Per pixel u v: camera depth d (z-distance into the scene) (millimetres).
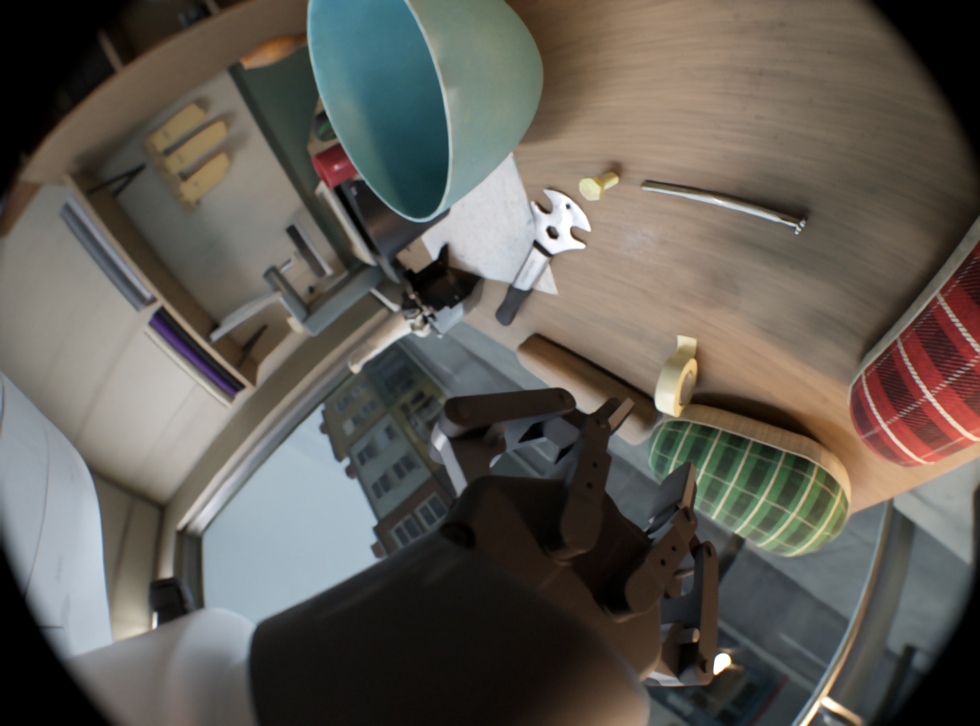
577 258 256
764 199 90
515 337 516
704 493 189
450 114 80
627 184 157
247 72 357
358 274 793
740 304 147
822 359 106
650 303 222
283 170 671
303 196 778
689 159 110
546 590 53
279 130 574
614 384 336
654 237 173
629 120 117
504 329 530
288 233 556
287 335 994
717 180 106
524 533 64
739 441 166
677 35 55
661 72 79
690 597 64
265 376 986
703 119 85
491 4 55
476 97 80
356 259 1063
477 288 454
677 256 168
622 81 98
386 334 612
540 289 344
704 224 133
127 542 381
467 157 106
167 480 703
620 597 50
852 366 86
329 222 905
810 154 53
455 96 74
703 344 199
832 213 60
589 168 169
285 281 662
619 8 58
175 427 707
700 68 63
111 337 397
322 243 929
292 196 750
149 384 574
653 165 131
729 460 166
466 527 61
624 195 166
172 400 674
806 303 101
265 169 623
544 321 395
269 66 393
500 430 86
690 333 204
